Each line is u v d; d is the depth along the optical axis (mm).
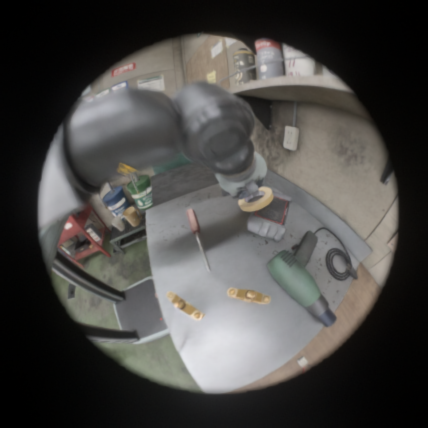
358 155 166
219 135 68
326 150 262
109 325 563
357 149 161
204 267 304
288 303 208
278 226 335
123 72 438
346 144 188
